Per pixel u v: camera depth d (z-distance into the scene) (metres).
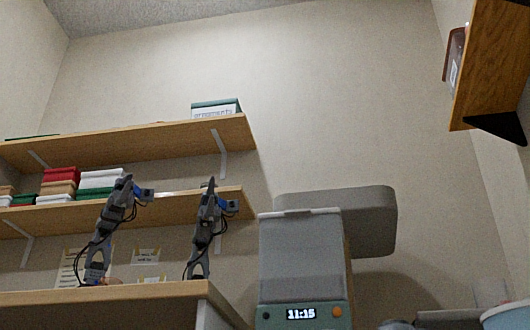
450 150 1.753
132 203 1.234
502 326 0.841
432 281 1.503
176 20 2.480
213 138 1.864
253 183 1.839
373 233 1.385
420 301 1.477
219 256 1.695
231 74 2.196
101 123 2.182
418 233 1.600
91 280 1.290
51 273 1.789
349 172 1.784
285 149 1.900
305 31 2.261
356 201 1.270
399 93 1.946
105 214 1.276
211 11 2.430
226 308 1.072
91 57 2.465
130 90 2.268
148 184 1.935
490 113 1.298
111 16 2.460
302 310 0.917
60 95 2.345
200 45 2.352
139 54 2.404
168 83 2.244
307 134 1.920
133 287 0.986
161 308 1.033
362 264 1.578
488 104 1.266
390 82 1.987
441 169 1.717
